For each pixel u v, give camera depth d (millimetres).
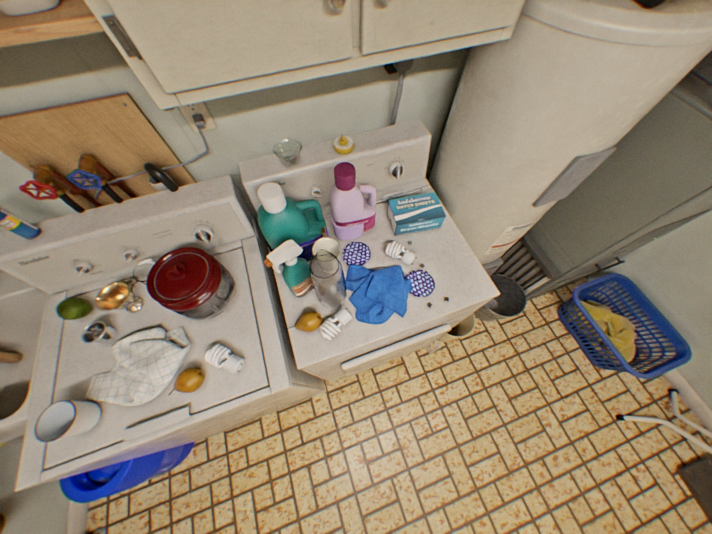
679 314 1431
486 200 901
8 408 1044
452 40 541
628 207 985
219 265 765
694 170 797
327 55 473
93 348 773
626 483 1359
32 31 386
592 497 1334
